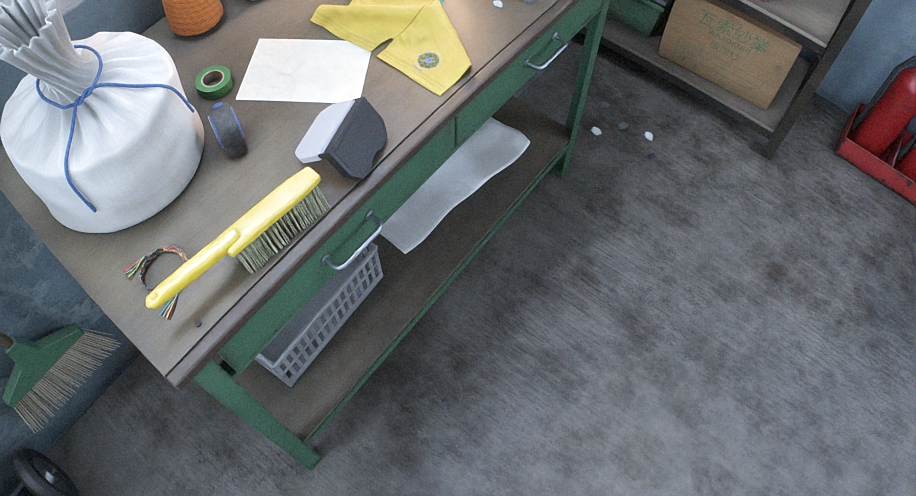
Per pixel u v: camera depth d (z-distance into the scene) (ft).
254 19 3.445
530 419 5.003
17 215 3.313
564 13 3.628
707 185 6.245
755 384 5.211
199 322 2.504
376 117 2.928
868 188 6.358
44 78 2.169
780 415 5.076
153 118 2.470
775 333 5.458
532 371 5.206
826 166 6.472
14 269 3.485
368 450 4.821
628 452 4.895
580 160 6.319
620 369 5.243
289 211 2.652
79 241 2.677
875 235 6.052
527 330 5.386
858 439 4.976
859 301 5.655
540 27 3.483
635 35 6.748
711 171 6.338
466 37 3.411
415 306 4.810
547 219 5.951
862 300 5.662
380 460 4.787
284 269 2.657
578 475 4.792
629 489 4.748
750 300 5.615
